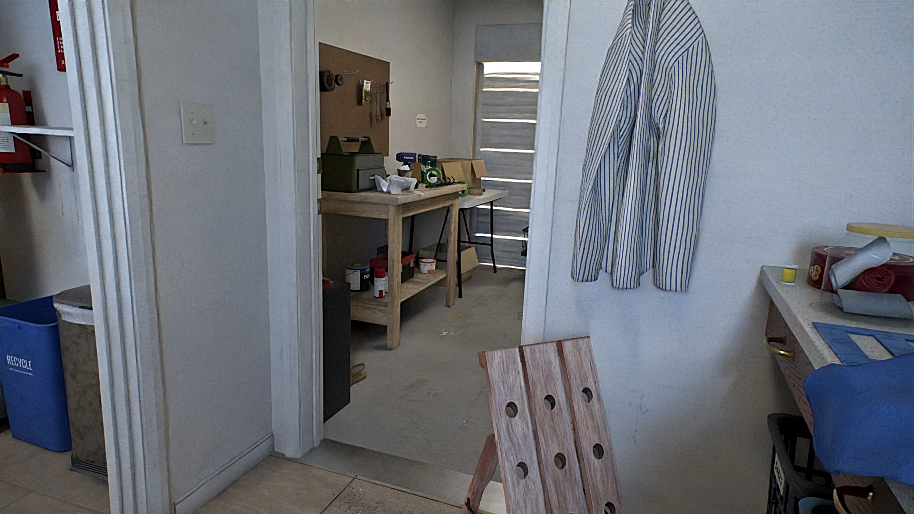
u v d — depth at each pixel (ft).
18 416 7.064
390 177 10.565
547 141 5.145
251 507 6.052
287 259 6.421
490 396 4.245
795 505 4.307
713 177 4.771
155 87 4.966
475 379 9.371
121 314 5.040
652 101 4.583
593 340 5.394
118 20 4.547
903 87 4.232
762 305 4.824
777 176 4.608
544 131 5.149
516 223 17.302
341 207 10.297
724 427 5.122
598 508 4.355
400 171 10.896
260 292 6.538
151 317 5.121
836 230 4.538
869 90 4.302
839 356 2.691
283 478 6.557
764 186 4.653
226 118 5.760
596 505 4.354
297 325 6.587
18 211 7.913
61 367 6.722
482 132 17.229
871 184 4.404
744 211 4.737
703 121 4.508
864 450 1.960
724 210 4.788
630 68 4.574
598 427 4.525
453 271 13.087
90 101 4.696
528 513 4.113
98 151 4.771
